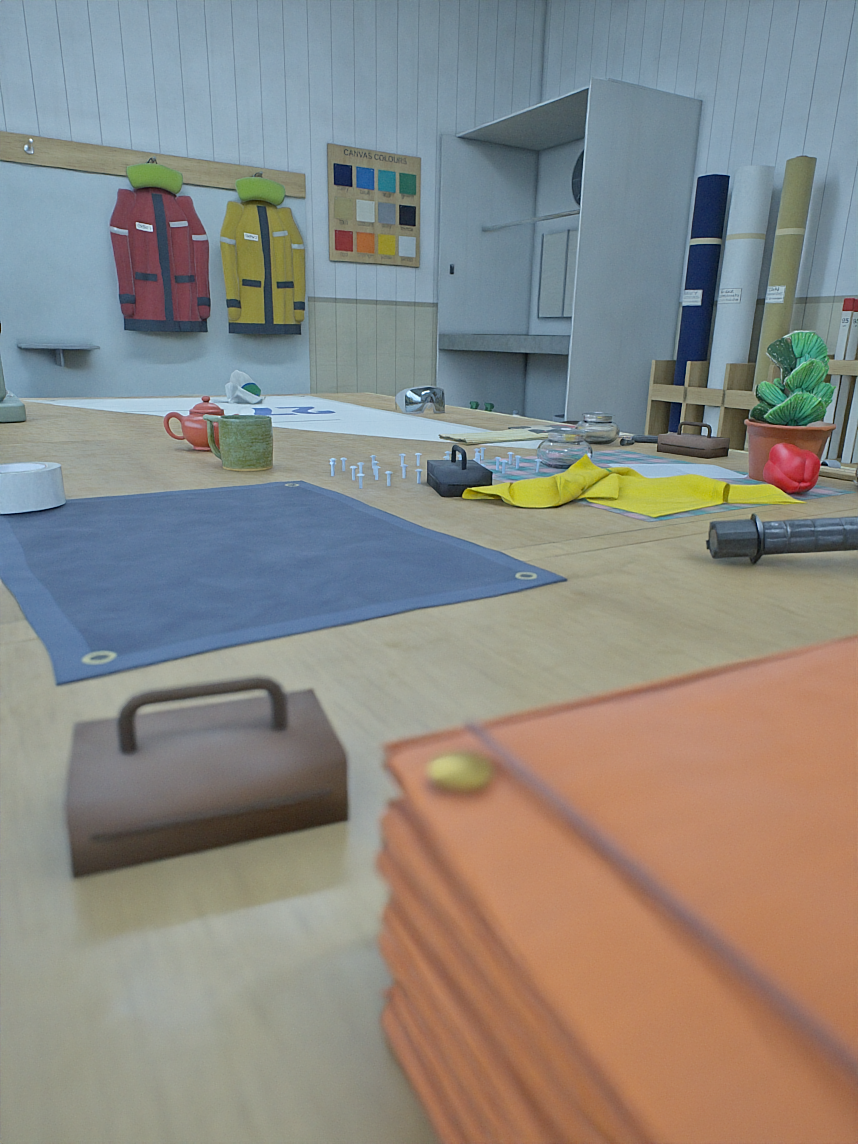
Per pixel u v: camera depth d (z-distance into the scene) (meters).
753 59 3.660
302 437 1.731
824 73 3.390
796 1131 0.121
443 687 0.511
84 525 0.908
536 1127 0.169
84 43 3.623
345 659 0.552
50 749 0.427
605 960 0.153
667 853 0.181
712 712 0.261
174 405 2.390
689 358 3.913
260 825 0.352
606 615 0.652
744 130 3.743
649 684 0.282
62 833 0.356
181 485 1.161
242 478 1.228
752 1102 0.126
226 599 0.668
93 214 3.805
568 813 0.190
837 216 3.417
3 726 0.450
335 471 1.311
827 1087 0.128
